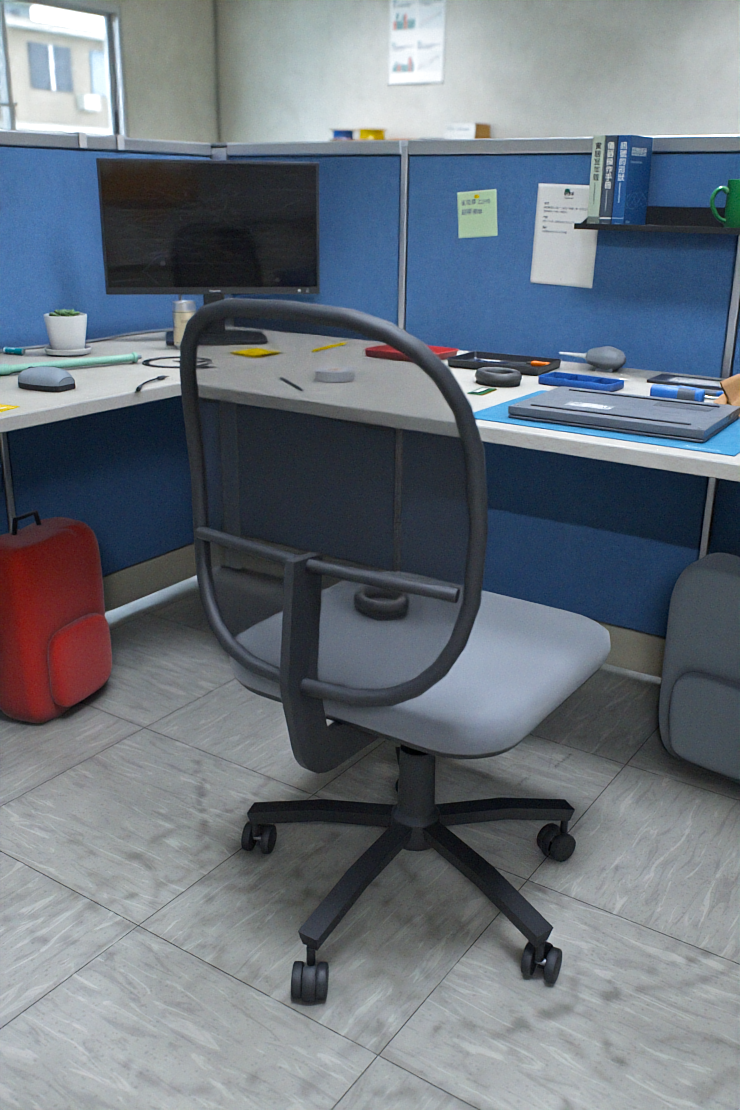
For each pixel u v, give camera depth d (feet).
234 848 5.890
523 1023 4.678
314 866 5.744
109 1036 4.572
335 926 4.874
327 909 4.876
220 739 7.055
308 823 6.133
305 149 8.370
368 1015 4.710
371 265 8.323
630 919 5.360
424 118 21.821
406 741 4.397
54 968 4.966
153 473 9.079
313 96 23.180
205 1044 4.537
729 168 6.634
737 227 6.360
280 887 5.566
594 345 7.458
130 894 5.494
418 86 21.702
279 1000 4.790
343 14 22.223
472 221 7.725
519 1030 4.639
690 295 6.985
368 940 5.182
